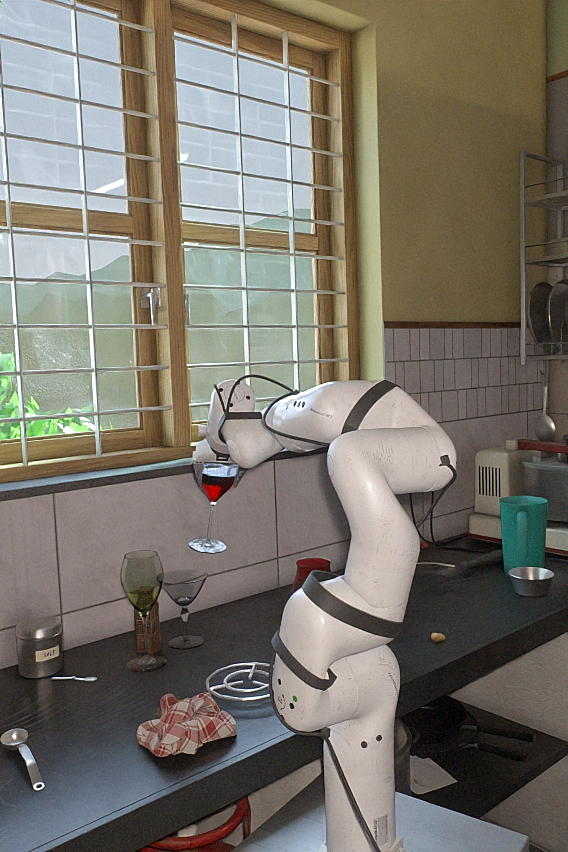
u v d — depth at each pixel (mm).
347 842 986
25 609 1541
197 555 1812
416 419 994
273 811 1474
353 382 1020
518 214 2650
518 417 2691
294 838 1095
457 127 2405
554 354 2656
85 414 1725
